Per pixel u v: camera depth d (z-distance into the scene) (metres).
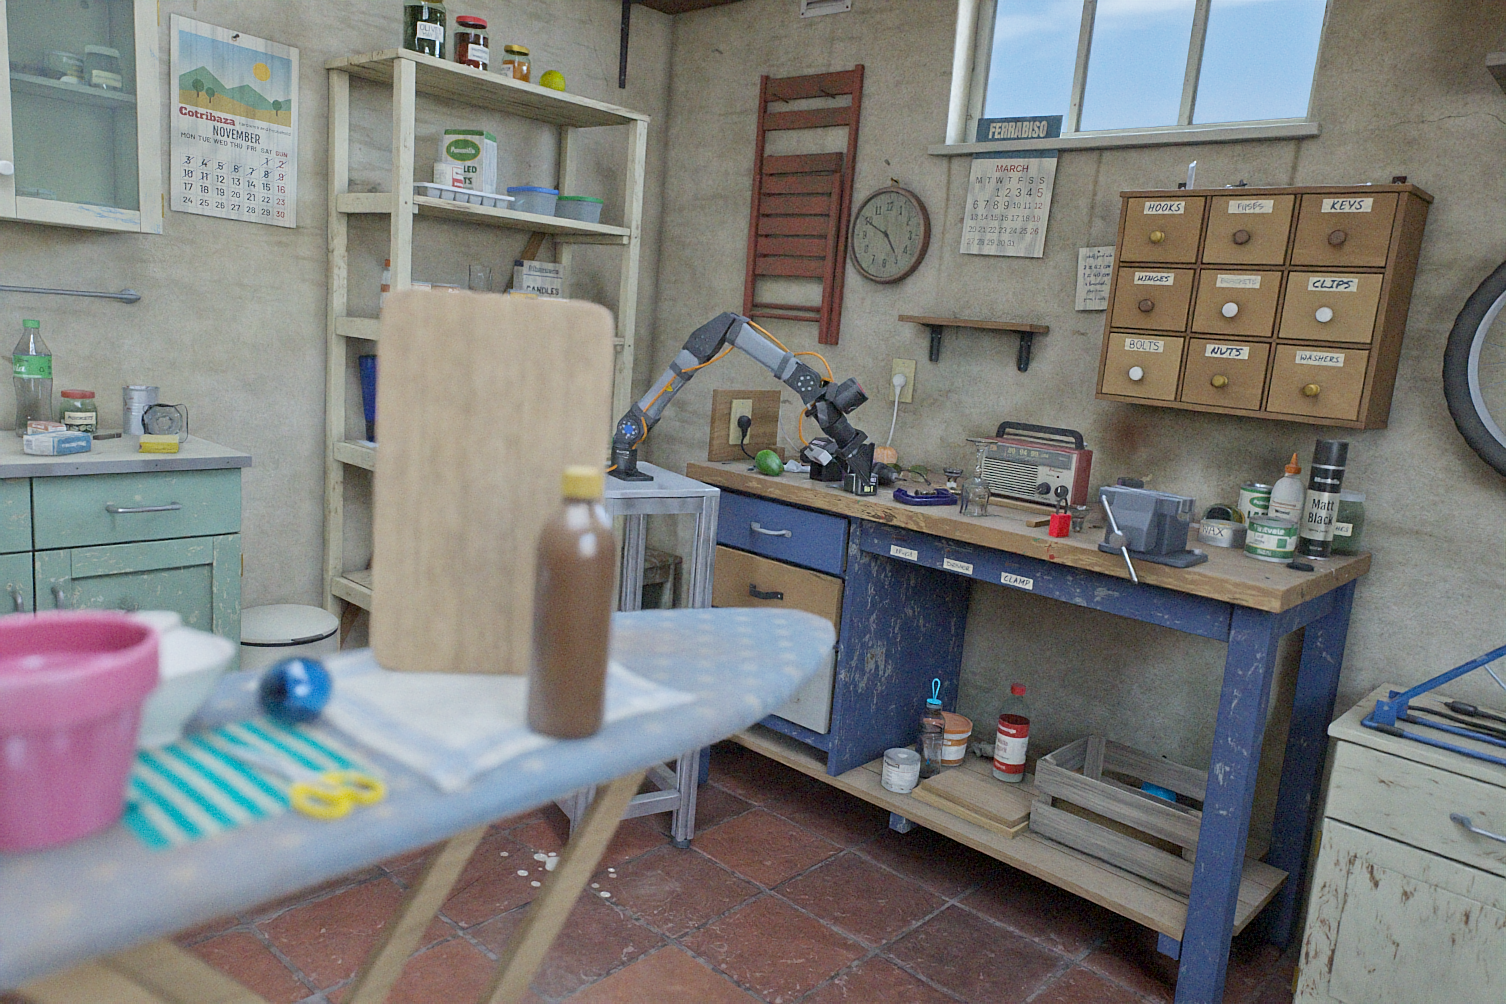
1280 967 2.307
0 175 2.101
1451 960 1.863
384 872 2.374
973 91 2.928
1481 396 2.049
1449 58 2.134
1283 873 2.288
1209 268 2.284
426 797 0.824
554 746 0.936
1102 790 2.242
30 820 0.703
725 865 2.516
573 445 1.062
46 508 2.069
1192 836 2.123
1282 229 2.180
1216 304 2.273
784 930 2.270
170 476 2.219
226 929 2.129
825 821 2.777
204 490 2.272
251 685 1.018
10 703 0.667
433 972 2.040
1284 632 2.020
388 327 1.025
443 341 1.032
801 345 3.267
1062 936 2.340
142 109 2.254
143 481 2.183
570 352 1.046
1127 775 2.666
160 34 2.467
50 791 0.702
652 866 2.482
